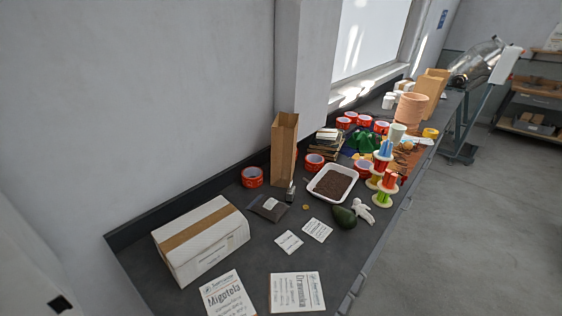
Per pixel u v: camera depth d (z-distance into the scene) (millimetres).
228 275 674
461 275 1658
